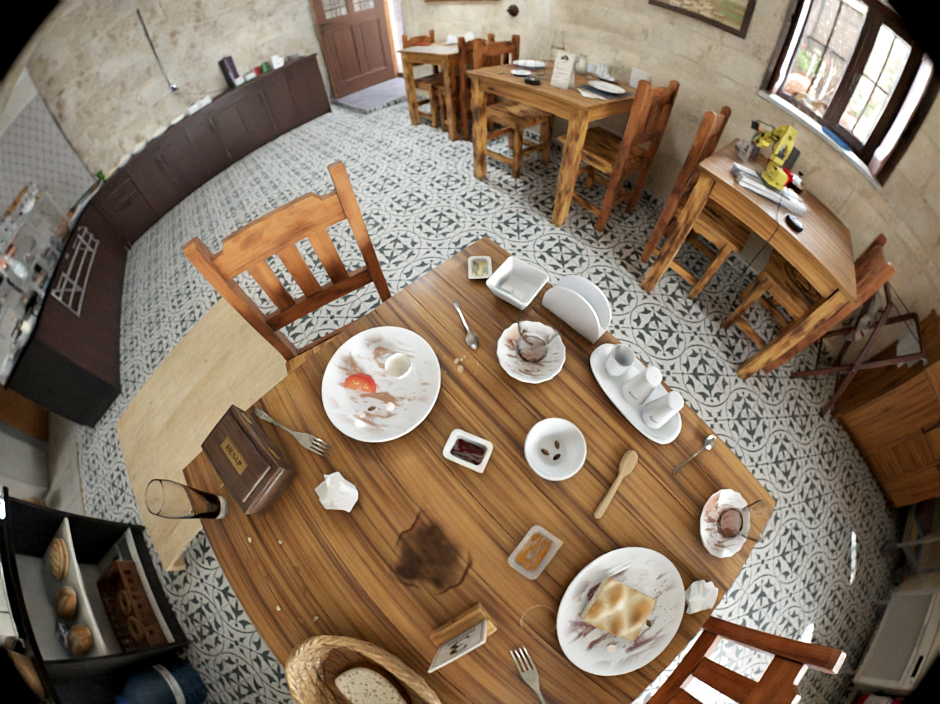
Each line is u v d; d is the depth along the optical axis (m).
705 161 0.877
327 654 0.310
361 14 2.174
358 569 0.383
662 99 1.048
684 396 1.262
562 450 0.449
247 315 0.685
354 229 0.673
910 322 0.633
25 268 0.539
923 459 0.509
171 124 1.723
